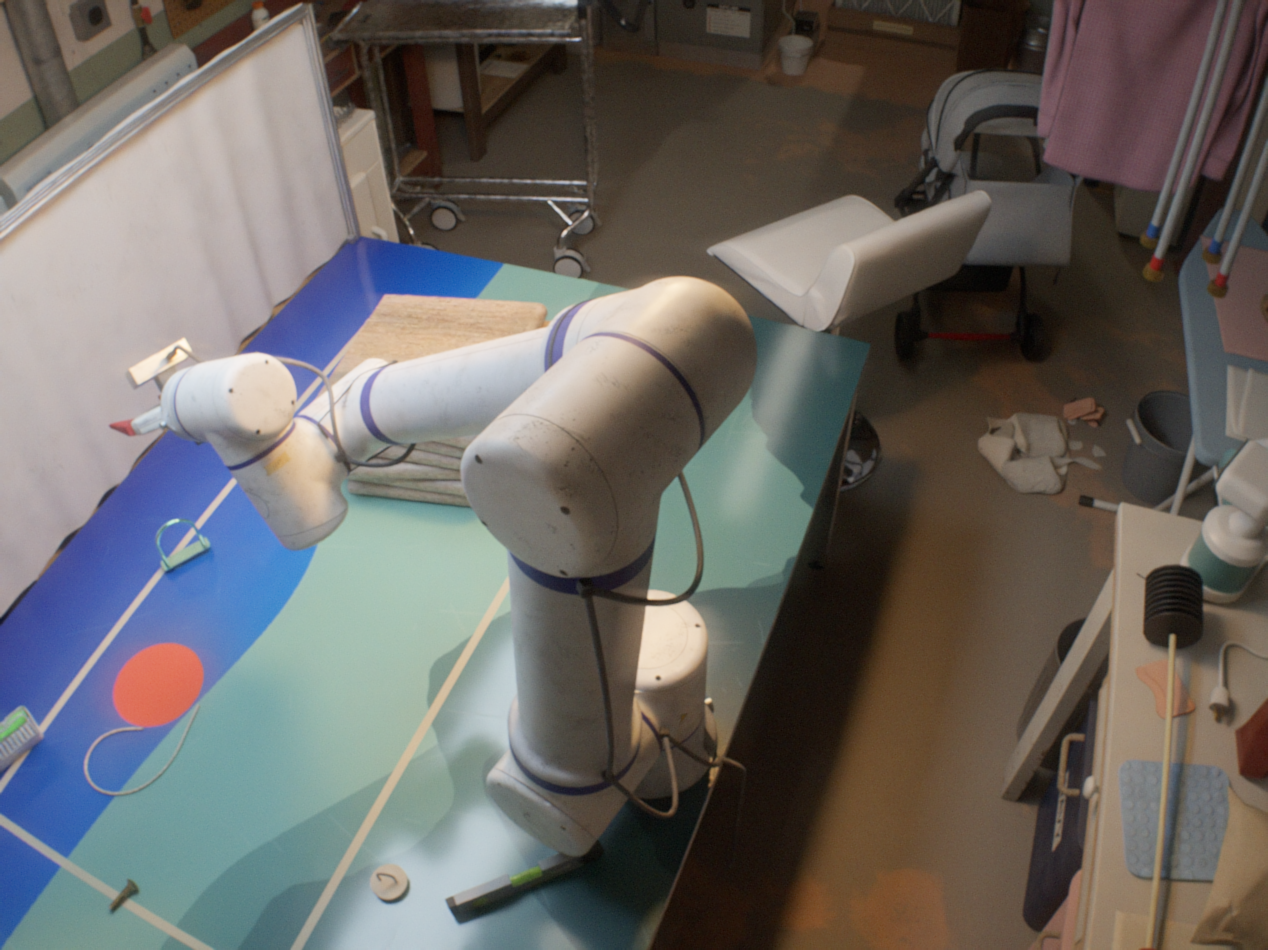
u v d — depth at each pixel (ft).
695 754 4.311
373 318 6.105
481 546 5.815
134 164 5.667
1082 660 5.706
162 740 4.936
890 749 7.429
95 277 5.618
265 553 5.804
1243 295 6.558
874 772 7.303
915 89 14.941
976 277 10.220
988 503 9.092
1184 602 4.439
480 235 12.256
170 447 6.441
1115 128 6.927
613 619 2.886
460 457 5.624
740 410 6.546
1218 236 4.909
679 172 13.182
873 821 7.032
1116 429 9.723
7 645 5.335
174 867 4.451
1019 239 8.677
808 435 6.376
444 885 4.430
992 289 10.333
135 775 4.789
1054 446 9.439
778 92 14.830
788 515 5.926
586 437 2.377
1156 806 4.025
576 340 2.893
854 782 7.254
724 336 2.688
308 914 4.317
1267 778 4.076
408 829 4.623
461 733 4.983
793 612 8.329
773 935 6.481
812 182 12.967
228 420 3.531
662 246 11.984
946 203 7.192
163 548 5.839
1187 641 4.514
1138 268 11.650
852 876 6.750
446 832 4.613
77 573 5.709
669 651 4.203
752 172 13.157
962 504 9.092
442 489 5.884
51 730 4.955
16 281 5.033
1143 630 4.571
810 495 6.029
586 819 3.857
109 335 5.873
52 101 7.633
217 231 6.598
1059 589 8.395
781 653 8.057
